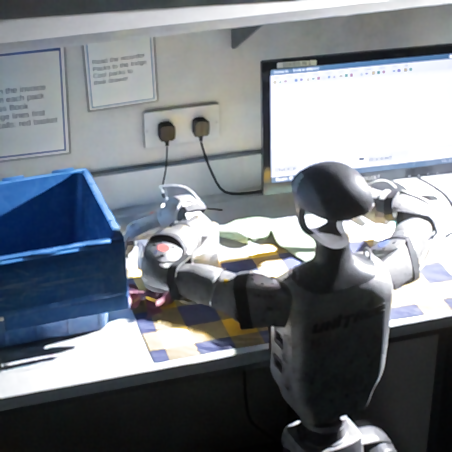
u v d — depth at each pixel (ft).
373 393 10.050
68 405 9.899
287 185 8.799
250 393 10.414
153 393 10.100
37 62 8.374
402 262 7.125
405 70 8.650
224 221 8.915
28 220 8.092
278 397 10.531
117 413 10.090
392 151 8.889
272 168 8.723
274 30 8.804
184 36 8.617
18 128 8.571
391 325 7.790
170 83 8.764
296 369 6.968
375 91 8.663
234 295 6.769
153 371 7.394
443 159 9.012
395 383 9.547
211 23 7.688
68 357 7.492
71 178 8.075
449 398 8.397
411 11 9.064
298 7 7.864
